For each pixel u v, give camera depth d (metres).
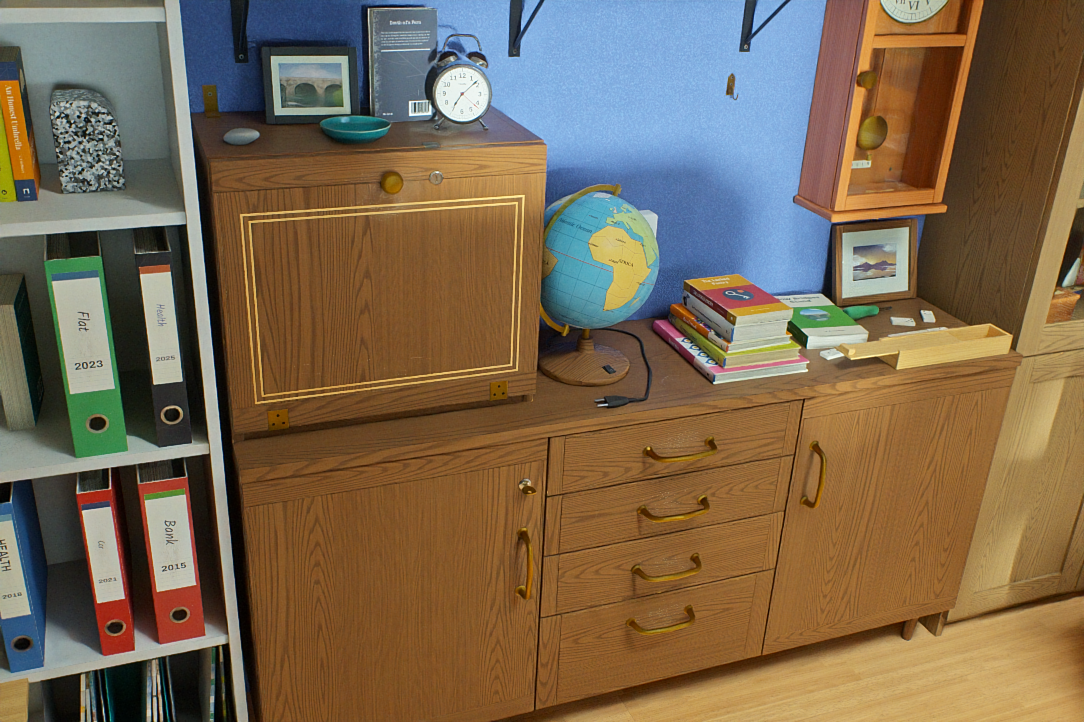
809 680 2.435
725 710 2.338
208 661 1.987
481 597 1.958
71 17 1.383
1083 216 2.614
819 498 2.102
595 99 2.041
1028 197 2.165
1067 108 2.051
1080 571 2.663
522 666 2.066
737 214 2.267
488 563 1.931
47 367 1.865
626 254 1.858
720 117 2.155
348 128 1.704
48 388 1.844
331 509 1.765
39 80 1.675
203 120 1.742
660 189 2.174
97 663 1.793
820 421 2.080
